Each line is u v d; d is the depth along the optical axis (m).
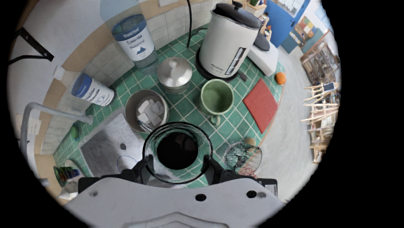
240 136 0.209
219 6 0.140
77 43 0.141
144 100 0.290
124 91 0.316
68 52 0.130
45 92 0.093
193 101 0.279
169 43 0.394
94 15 0.130
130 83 0.328
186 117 0.261
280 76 0.227
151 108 0.266
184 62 0.230
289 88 0.939
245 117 0.232
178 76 0.214
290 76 1.036
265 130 0.192
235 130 0.222
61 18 0.062
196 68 0.327
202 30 0.420
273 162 0.464
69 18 0.081
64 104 0.180
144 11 0.221
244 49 0.159
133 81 0.330
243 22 0.110
